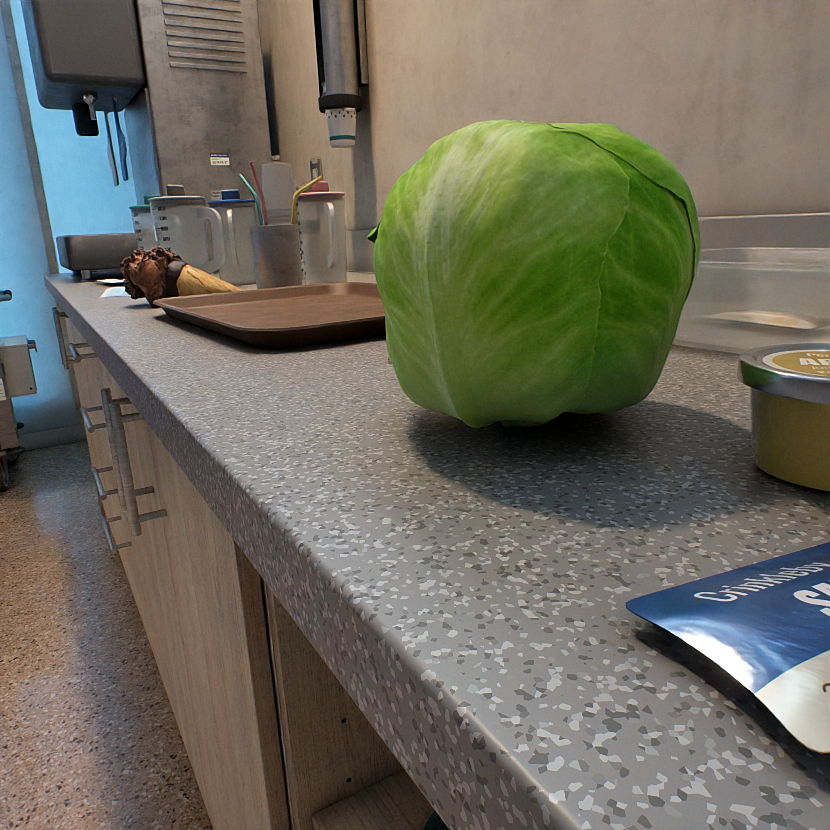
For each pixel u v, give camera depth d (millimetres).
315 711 562
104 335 750
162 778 1286
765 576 182
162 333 746
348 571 211
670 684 154
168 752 1350
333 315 808
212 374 516
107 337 734
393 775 620
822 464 247
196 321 765
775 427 258
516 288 266
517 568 208
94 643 1725
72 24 1564
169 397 448
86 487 2814
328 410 399
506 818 137
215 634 665
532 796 127
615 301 275
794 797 123
